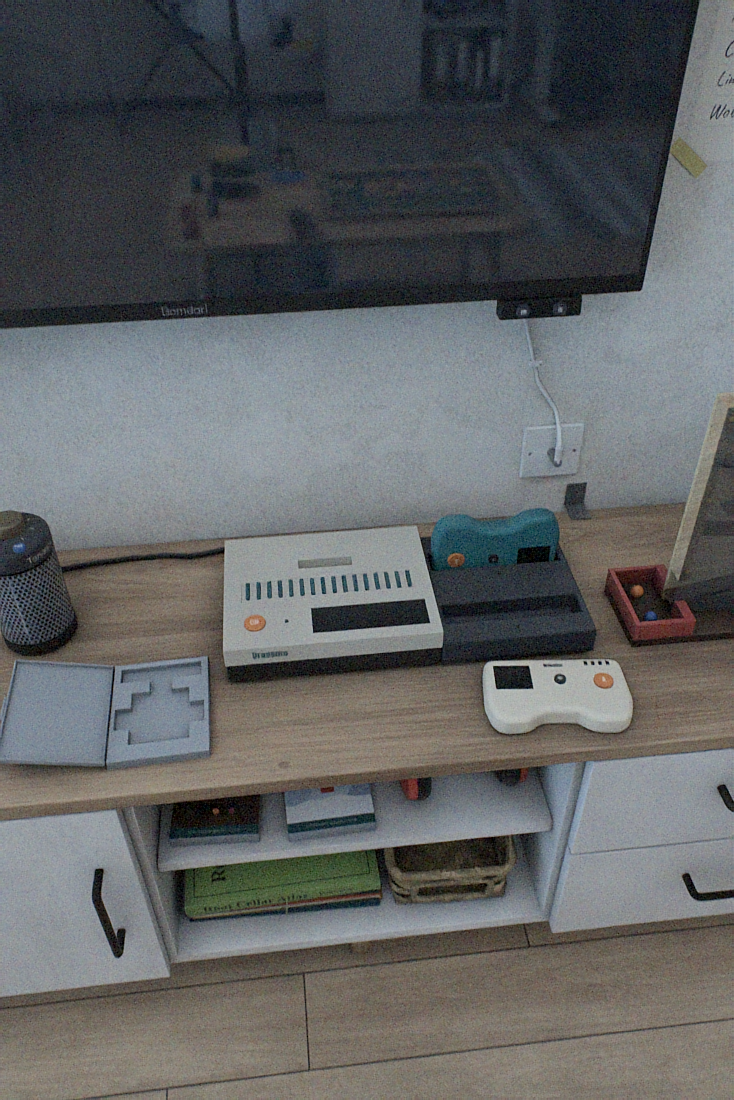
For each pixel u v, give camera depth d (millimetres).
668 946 1267
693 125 936
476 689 983
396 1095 1125
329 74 787
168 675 1000
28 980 1095
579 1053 1160
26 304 888
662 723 943
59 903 994
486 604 1039
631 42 797
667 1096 1121
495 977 1236
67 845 927
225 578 1043
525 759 917
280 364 1059
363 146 828
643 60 808
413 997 1217
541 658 1018
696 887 1130
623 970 1241
